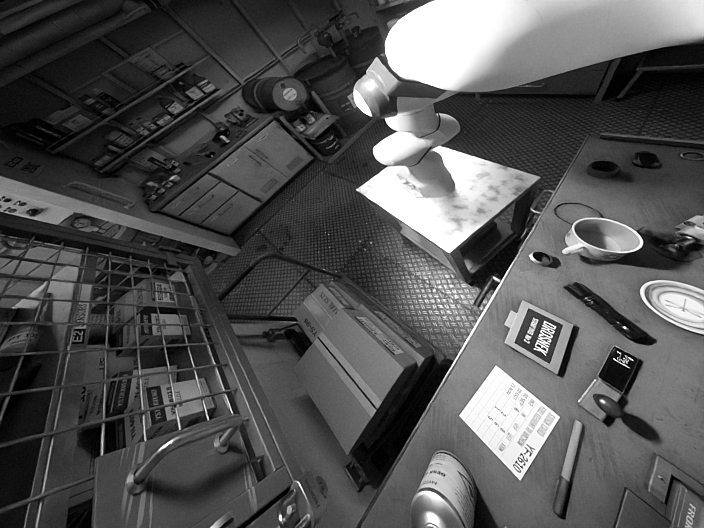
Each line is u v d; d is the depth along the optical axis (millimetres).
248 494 278
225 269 1997
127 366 515
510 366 445
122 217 1415
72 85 1608
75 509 318
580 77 1562
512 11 156
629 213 533
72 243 505
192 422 385
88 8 1038
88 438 378
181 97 1996
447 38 184
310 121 2335
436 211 789
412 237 1321
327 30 2727
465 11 174
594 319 443
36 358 357
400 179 941
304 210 2108
